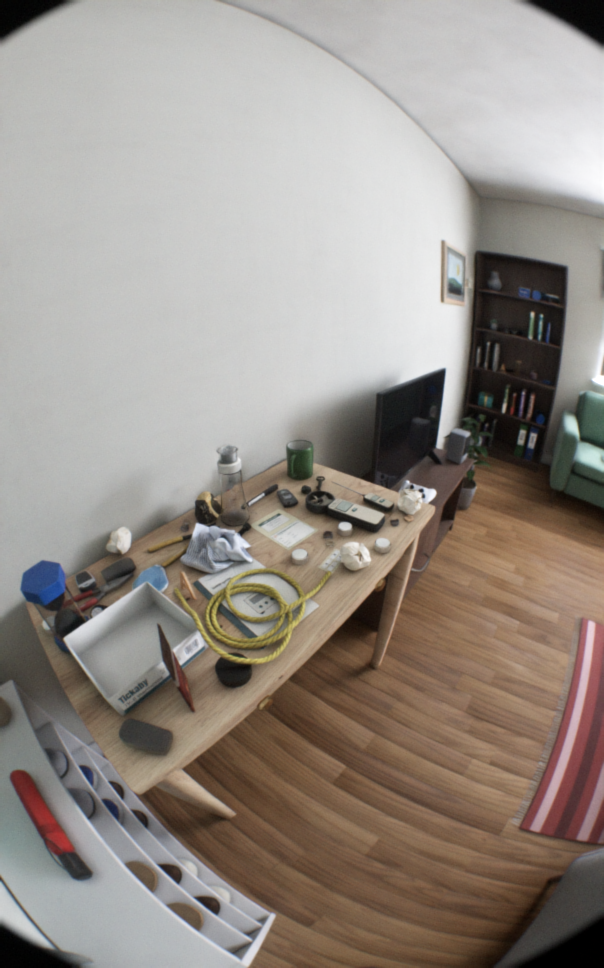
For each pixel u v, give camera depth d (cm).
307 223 89.0
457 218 180.2
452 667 121.4
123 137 39.6
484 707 102.1
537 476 259.6
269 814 73.8
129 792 71.4
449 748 90.1
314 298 103.6
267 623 59.0
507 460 282.0
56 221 40.8
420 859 53.6
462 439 167.6
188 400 81.9
